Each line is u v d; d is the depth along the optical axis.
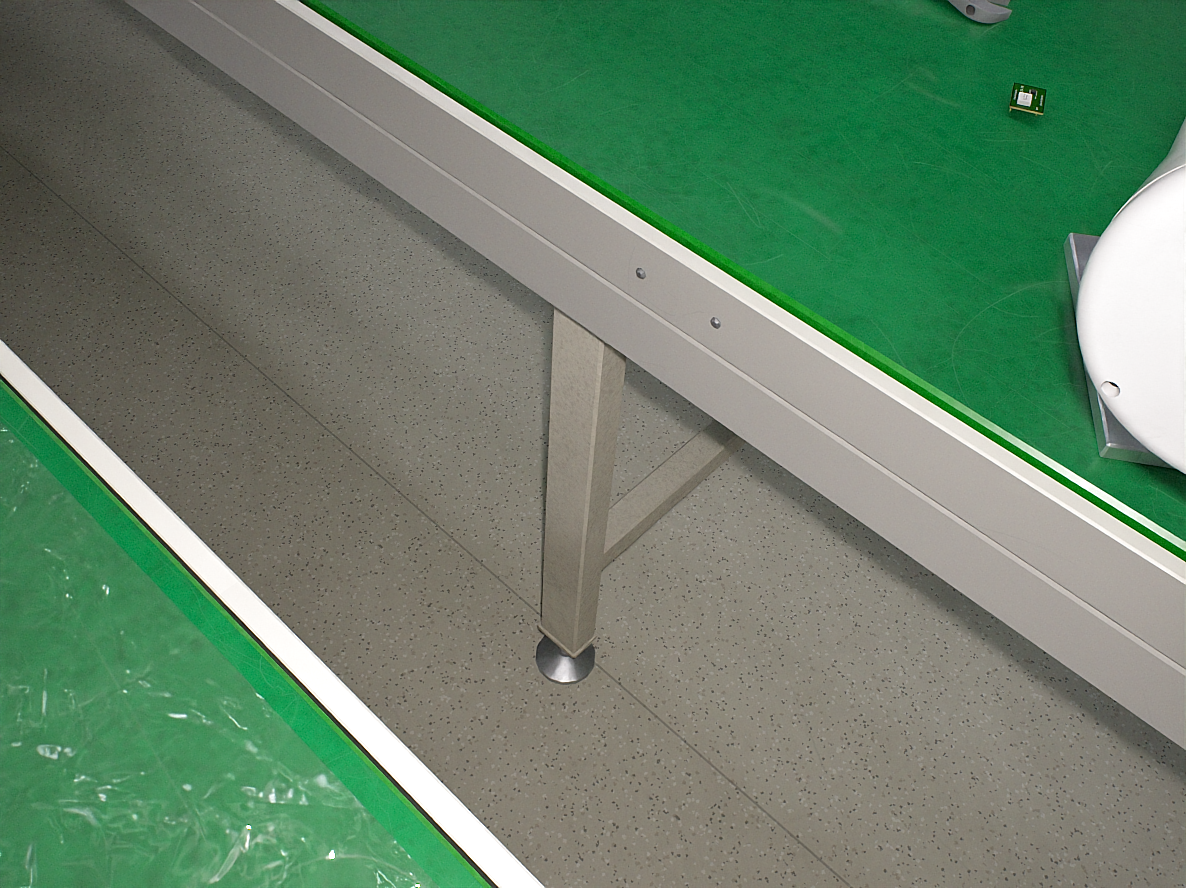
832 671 1.440
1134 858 1.306
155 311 1.787
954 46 0.929
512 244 0.879
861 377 0.685
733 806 1.316
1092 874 1.291
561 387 1.010
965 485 0.674
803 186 0.795
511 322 1.820
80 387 1.675
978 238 0.768
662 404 1.723
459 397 1.707
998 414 0.662
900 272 0.740
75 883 0.461
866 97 0.873
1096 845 1.313
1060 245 0.768
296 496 1.569
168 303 1.801
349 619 1.447
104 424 1.632
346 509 1.559
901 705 1.415
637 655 1.438
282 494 1.570
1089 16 0.973
